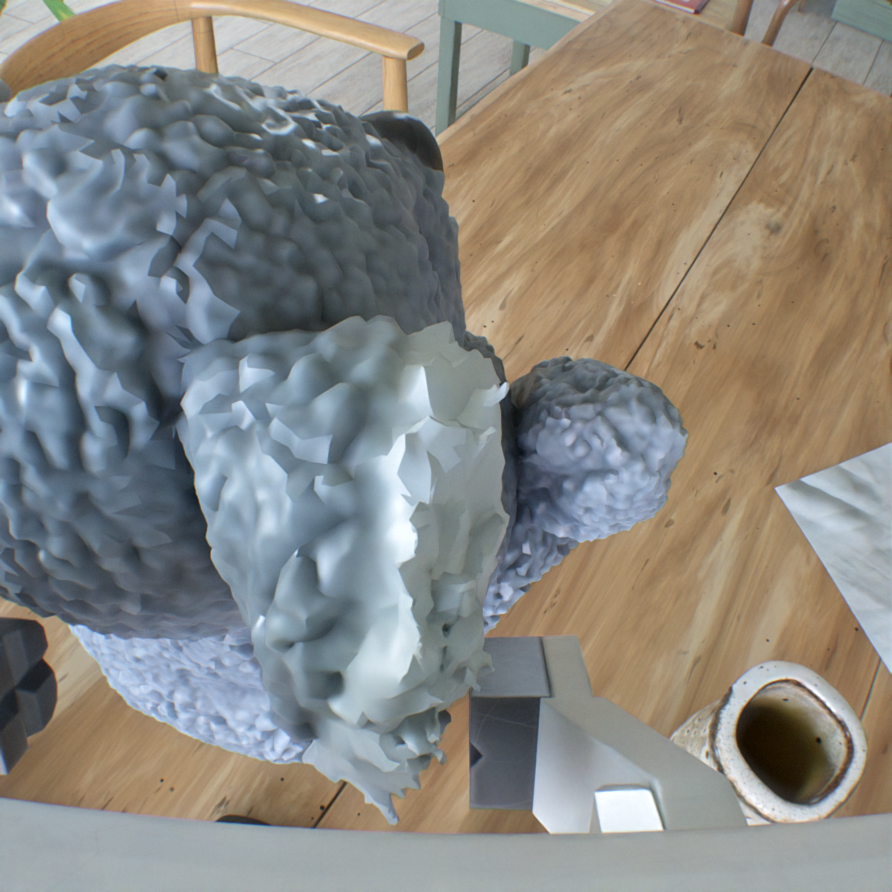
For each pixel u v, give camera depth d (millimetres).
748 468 566
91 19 1050
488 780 91
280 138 95
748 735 340
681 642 487
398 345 79
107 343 79
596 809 67
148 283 80
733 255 705
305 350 78
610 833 56
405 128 134
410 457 66
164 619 106
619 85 873
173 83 91
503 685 90
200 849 53
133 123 83
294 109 108
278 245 88
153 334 82
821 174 797
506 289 660
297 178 92
